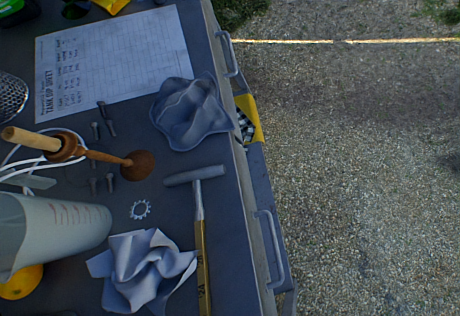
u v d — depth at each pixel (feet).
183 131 1.342
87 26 1.683
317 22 5.351
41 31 1.676
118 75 1.565
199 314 1.160
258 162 3.808
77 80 1.554
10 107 1.498
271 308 1.533
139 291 1.035
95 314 1.164
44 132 1.450
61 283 1.205
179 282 1.089
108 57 1.606
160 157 1.397
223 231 1.269
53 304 1.177
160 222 1.287
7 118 1.444
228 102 1.890
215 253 1.238
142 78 1.558
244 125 4.002
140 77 1.560
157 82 1.549
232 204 1.311
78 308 1.172
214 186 1.342
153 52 1.618
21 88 1.537
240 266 1.218
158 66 1.585
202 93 1.470
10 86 1.543
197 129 1.385
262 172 3.757
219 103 1.459
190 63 1.592
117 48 1.628
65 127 1.459
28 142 0.837
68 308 1.172
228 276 1.206
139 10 1.728
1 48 1.639
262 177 3.732
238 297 1.178
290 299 2.947
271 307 1.539
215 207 1.307
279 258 1.566
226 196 1.324
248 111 4.075
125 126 1.458
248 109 4.086
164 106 1.343
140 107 1.497
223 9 5.333
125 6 1.738
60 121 1.471
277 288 3.271
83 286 1.201
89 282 1.206
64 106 1.499
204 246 1.214
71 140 0.961
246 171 1.843
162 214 1.300
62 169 1.381
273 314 1.545
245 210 1.321
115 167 1.382
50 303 1.178
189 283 1.199
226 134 1.438
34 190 1.346
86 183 1.355
